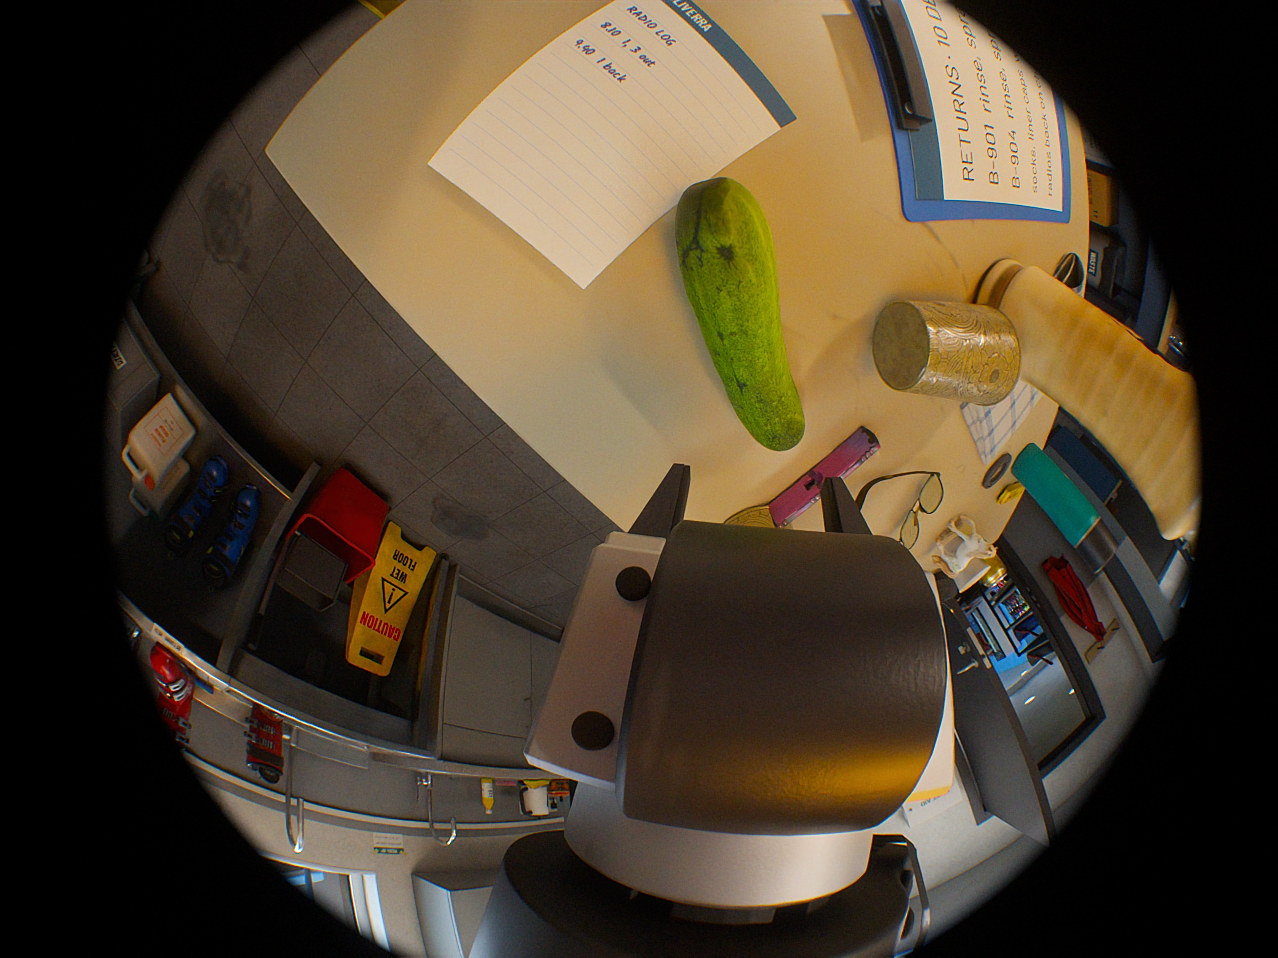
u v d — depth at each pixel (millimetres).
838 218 154
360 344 747
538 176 120
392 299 142
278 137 54
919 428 284
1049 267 171
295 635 874
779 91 103
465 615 1297
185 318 398
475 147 103
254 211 367
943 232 158
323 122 64
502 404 198
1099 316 91
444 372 875
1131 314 437
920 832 900
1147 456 64
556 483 1218
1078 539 262
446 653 1098
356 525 880
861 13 56
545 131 106
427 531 1255
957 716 1191
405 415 925
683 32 77
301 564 773
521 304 163
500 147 106
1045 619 1256
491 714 1104
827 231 159
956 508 429
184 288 339
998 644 5371
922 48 62
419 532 1251
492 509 1242
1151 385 55
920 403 262
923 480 346
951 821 832
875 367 228
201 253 322
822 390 234
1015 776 526
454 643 1161
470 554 1388
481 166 110
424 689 906
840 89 99
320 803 502
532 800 1225
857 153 126
